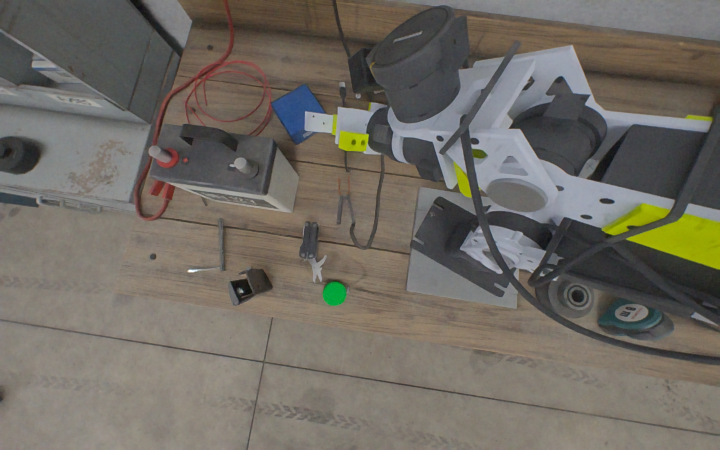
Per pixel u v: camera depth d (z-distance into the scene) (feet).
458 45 0.435
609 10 1.440
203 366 4.138
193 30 1.730
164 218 1.527
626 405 4.031
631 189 0.414
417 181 1.557
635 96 1.644
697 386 4.071
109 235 4.482
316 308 1.439
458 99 0.541
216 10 1.628
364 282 1.461
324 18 1.572
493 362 4.136
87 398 4.067
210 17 1.687
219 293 1.454
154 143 1.652
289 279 1.465
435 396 4.058
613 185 0.428
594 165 1.541
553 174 0.457
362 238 1.503
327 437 3.970
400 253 1.489
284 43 1.712
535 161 0.440
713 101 1.637
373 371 4.119
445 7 0.462
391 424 3.997
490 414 4.015
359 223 1.517
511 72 0.492
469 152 0.455
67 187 1.896
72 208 2.783
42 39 1.286
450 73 0.498
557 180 0.464
